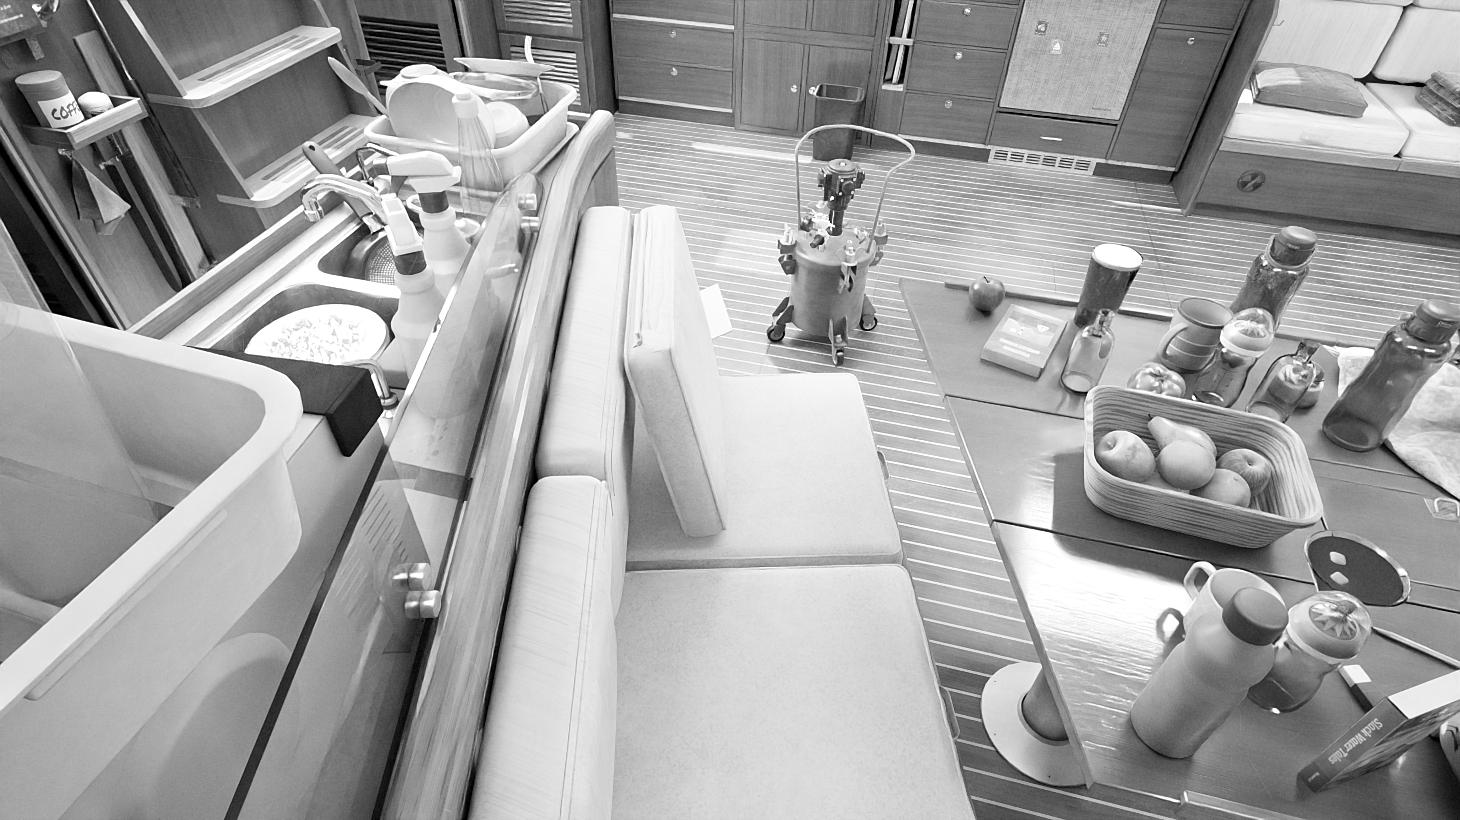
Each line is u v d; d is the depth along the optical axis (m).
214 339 1.140
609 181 1.720
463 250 1.026
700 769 1.130
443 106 1.419
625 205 3.324
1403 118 3.088
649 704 1.202
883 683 1.239
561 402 1.083
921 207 3.371
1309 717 0.923
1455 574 1.082
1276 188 3.198
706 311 2.374
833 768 1.137
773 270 2.968
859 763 1.143
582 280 1.311
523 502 0.964
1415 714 0.749
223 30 2.194
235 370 0.481
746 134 3.902
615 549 1.196
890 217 3.299
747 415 1.702
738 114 3.885
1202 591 0.963
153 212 2.150
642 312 1.230
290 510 0.492
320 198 1.376
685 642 1.283
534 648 0.800
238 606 0.466
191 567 0.420
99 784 0.447
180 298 1.140
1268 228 3.302
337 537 0.648
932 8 3.320
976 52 3.387
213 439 0.513
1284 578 1.075
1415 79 3.291
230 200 2.195
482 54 3.618
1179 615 1.023
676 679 1.234
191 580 0.423
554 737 0.733
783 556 1.432
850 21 3.487
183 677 0.439
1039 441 1.261
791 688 1.231
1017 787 1.561
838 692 1.227
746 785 1.116
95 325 0.511
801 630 1.307
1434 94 3.115
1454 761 0.848
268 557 0.479
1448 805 0.852
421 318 0.916
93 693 0.382
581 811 0.700
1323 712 0.928
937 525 2.058
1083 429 1.285
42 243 1.949
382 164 0.941
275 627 0.583
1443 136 2.966
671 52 3.770
